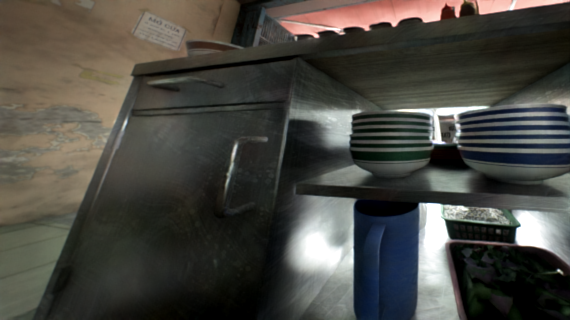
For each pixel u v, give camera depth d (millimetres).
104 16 969
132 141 286
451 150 434
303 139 258
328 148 319
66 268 244
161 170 257
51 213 809
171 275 211
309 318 235
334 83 350
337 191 225
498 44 227
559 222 326
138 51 1077
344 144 378
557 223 331
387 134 242
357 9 1921
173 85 300
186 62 300
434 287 283
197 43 336
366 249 195
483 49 240
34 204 776
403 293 230
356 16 2014
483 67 300
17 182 746
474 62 280
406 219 249
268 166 220
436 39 214
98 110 937
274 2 1613
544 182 237
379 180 254
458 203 193
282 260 213
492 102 581
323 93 313
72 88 872
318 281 275
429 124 288
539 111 207
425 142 264
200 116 267
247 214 210
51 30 830
